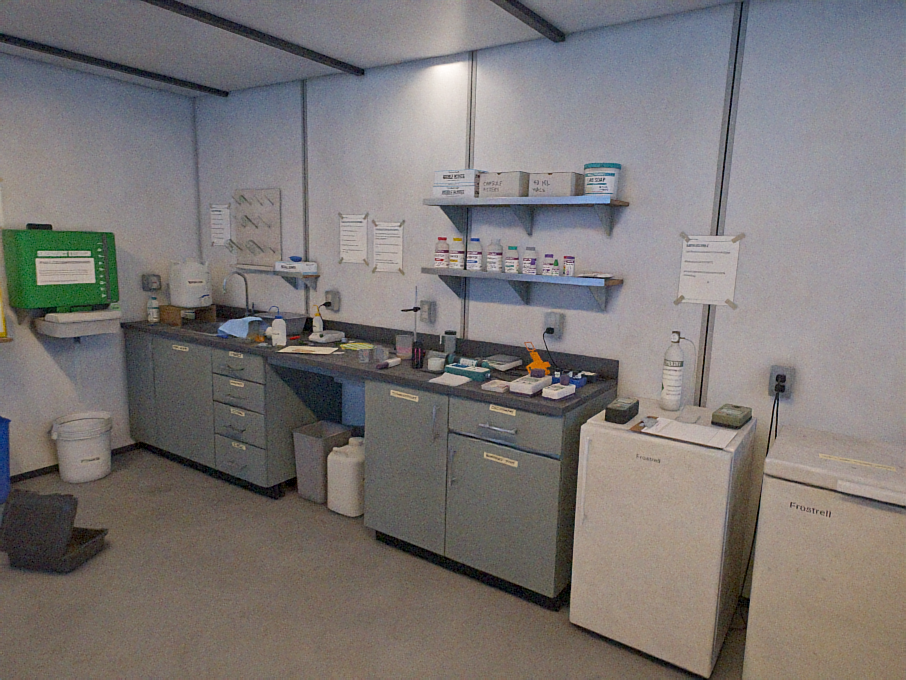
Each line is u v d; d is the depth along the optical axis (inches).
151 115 160.74
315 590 103.69
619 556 88.42
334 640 91.25
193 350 143.66
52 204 144.21
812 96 88.97
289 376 136.37
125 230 158.48
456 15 100.51
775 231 93.55
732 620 99.20
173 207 168.38
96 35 118.42
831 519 74.35
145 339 154.83
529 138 114.44
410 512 111.16
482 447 100.36
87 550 111.27
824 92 88.13
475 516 102.91
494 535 101.17
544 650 90.36
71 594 101.52
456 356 116.11
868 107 85.56
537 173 106.06
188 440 149.47
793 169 91.30
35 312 143.87
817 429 93.68
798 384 94.34
